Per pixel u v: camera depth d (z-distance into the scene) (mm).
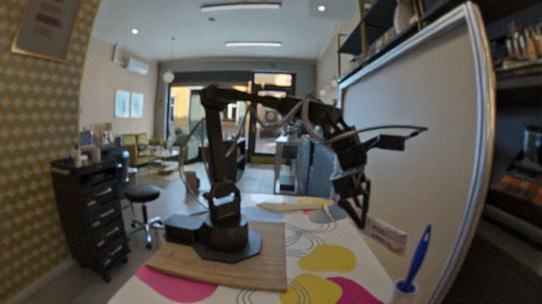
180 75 5555
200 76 5528
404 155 442
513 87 248
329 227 724
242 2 2568
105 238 980
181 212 2305
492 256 191
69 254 909
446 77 279
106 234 996
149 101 5297
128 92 4277
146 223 1633
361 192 302
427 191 337
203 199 2819
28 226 590
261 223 717
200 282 399
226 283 395
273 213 845
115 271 1062
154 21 2907
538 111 243
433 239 289
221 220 525
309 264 500
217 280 399
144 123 5170
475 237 256
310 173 2826
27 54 514
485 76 169
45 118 786
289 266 491
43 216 741
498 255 175
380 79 575
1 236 340
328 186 1692
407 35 813
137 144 4044
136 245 1463
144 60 4717
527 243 136
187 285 380
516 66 223
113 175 1137
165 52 4642
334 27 3125
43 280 570
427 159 348
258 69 5404
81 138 2667
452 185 265
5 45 319
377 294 355
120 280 993
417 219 356
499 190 291
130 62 3928
